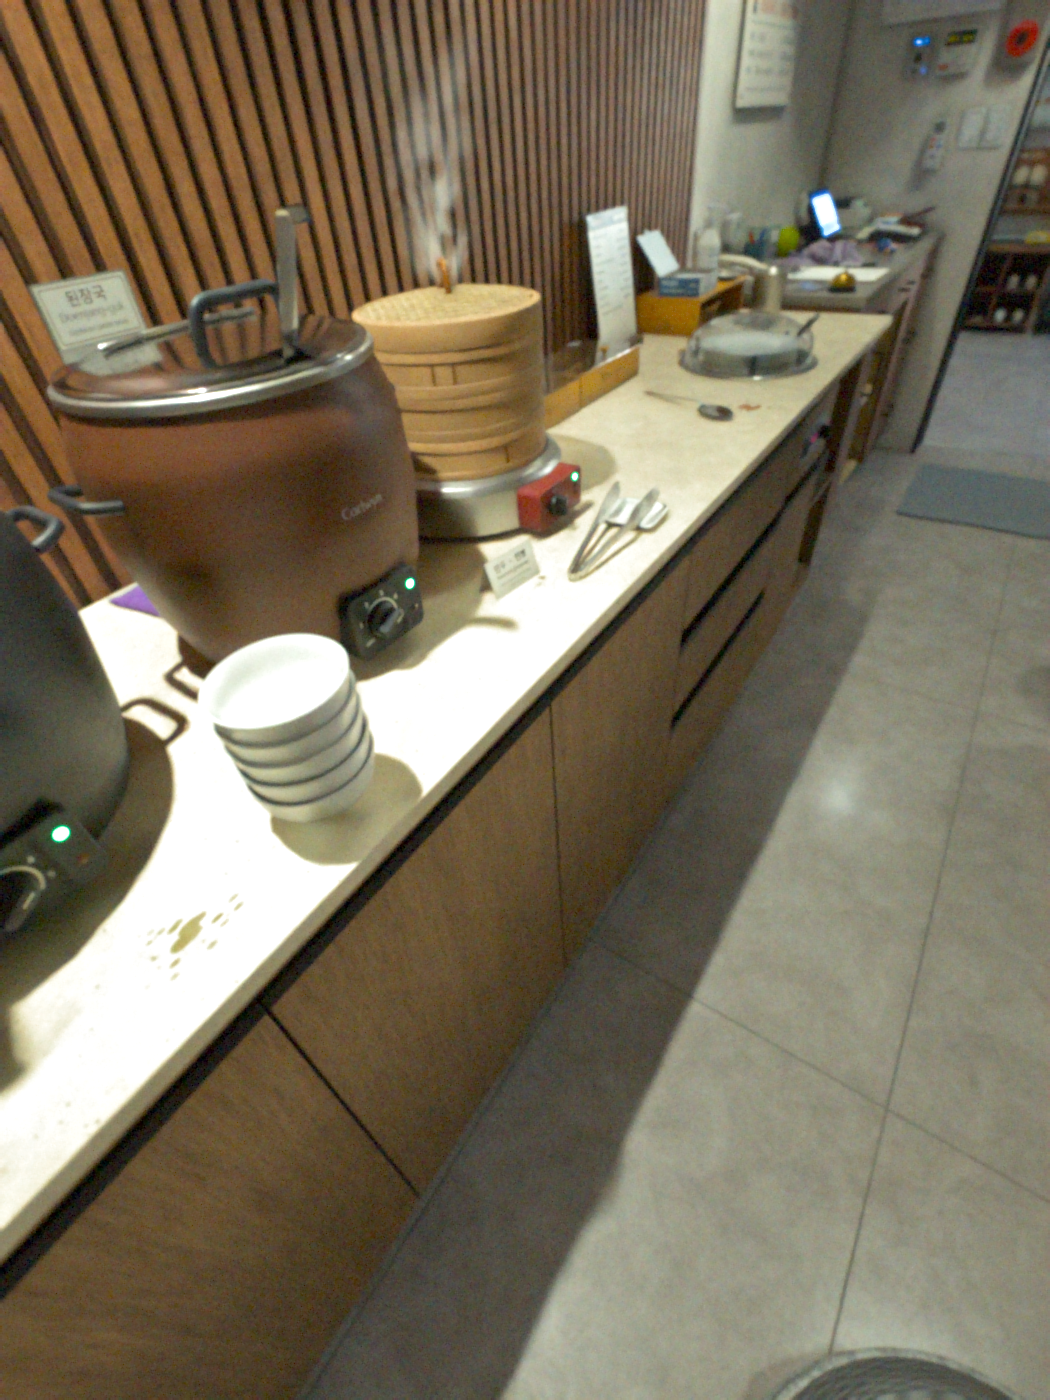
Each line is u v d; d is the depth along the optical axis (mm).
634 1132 1114
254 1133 577
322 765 494
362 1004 661
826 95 2529
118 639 814
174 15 757
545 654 726
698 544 1084
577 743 924
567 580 843
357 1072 702
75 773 494
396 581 696
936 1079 1140
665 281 1736
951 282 2739
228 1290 630
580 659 829
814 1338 908
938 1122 1091
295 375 537
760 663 2049
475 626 778
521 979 1074
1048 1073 1133
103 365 554
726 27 1750
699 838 1564
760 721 1852
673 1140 1101
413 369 799
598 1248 1000
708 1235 1002
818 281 2014
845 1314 924
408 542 716
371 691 698
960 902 1389
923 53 2394
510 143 1244
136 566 614
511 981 1034
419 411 833
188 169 810
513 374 829
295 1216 694
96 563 891
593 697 916
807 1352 898
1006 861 1455
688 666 1298
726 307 1984
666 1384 885
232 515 559
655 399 1381
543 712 791
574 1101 1156
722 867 1498
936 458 3134
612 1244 1002
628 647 967
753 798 1644
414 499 722
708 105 1809
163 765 634
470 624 782
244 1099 548
